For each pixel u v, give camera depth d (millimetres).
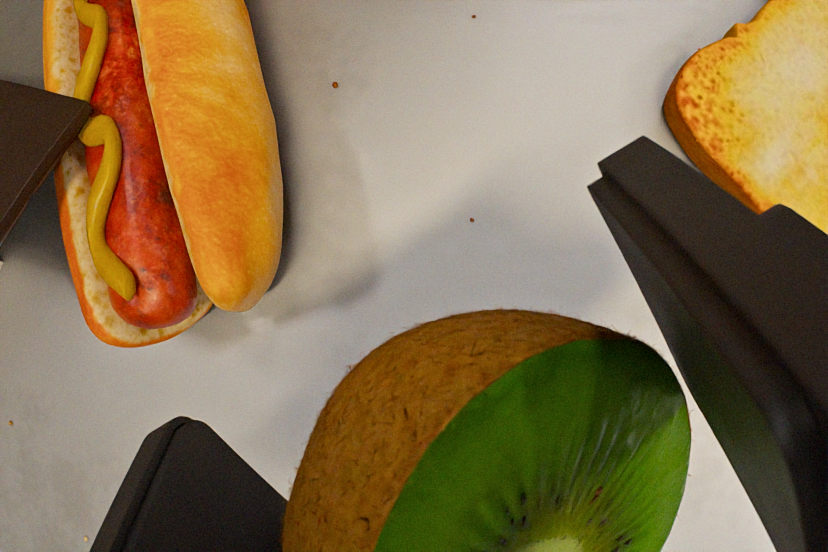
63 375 176
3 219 107
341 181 162
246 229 127
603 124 152
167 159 122
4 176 115
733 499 145
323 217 162
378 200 160
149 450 61
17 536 182
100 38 124
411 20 159
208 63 129
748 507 144
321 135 163
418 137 159
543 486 51
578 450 52
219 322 167
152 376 170
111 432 173
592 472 55
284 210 164
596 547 61
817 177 129
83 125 122
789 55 130
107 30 127
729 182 136
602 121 152
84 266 129
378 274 160
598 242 152
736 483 145
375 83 160
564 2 153
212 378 167
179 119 122
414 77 159
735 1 145
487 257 156
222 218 122
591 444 53
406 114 159
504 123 155
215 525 58
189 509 56
